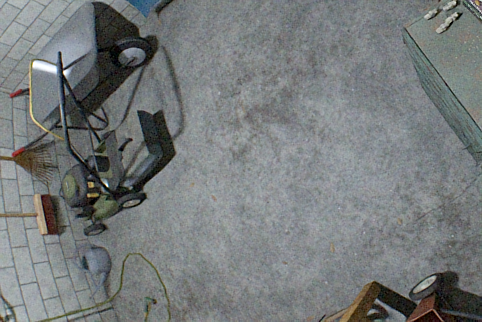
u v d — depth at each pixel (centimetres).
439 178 161.3
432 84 106.4
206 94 184.1
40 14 132.1
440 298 125.2
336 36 192.6
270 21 199.3
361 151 168.3
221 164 167.8
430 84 113.0
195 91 185.2
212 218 155.8
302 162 167.3
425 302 121.1
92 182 133.6
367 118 174.5
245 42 195.2
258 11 202.6
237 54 192.6
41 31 138.9
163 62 194.3
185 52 195.8
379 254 148.1
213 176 165.2
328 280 143.1
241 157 169.1
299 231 153.4
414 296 124.7
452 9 93.1
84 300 113.0
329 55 188.6
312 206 158.4
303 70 186.3
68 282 110.9
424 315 119.0
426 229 152.0
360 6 198.6
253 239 151.6
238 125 176.1
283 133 173.5
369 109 176.2
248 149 170.7
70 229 136.7
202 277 141.9
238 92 183.5
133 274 139.4
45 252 108.3
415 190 159.7
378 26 193.2
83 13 153.2
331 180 163.3
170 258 145.4
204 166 167.4
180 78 189.1
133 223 152.8
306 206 158.4
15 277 80.4
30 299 80.9
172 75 190.3
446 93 86.6
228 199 160.1
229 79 186.9
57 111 132.2
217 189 162.3
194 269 143.5
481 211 153.8
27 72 144.4
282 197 160.4
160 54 196.8
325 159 167.5
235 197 160.6
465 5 91.5
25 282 84.3
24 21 124.6
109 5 172.8
